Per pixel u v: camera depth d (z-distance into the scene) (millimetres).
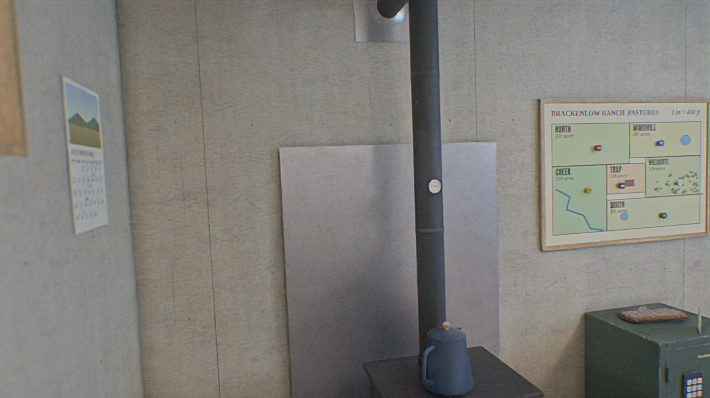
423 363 1393
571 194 2224
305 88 1903
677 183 2350
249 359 1911
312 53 1901
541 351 2252
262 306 1911
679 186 2379
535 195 2194
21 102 962
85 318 1247
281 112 1885
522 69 2139
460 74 2066
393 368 1630
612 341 2118
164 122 1780
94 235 1353
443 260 1606
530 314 2225
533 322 2231
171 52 1772
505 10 2101
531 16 2135
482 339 2133
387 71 1983
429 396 1421
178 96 1787
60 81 1169
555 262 2242
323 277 1934
